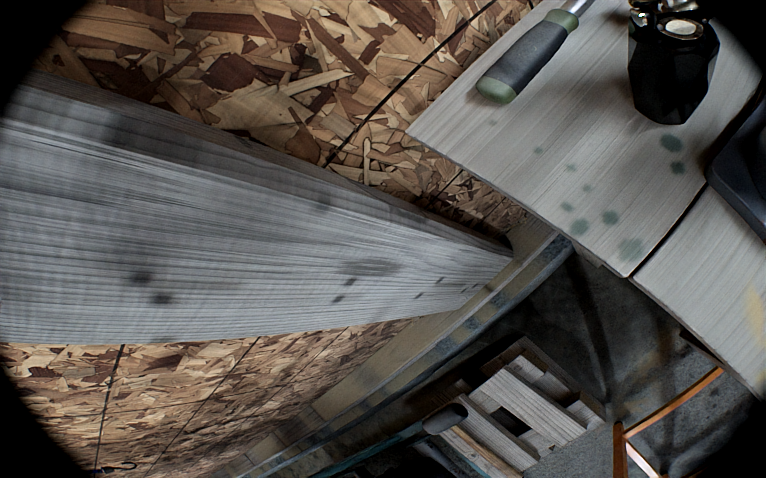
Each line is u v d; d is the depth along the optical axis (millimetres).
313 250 293
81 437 348
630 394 833
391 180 391
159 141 148
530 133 253
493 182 262
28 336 145
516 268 795
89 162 122
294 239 266
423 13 234
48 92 91
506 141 261
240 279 260
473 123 277
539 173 246
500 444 753
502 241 819
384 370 905
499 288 843
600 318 937
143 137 140
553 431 700
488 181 265
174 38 147
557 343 985
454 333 917
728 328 160
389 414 1202
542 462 901
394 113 313
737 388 640
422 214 412
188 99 187
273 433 1061
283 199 228
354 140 311
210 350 419
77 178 122
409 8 224
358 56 239
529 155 251
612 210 217
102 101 125
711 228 178
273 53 198
